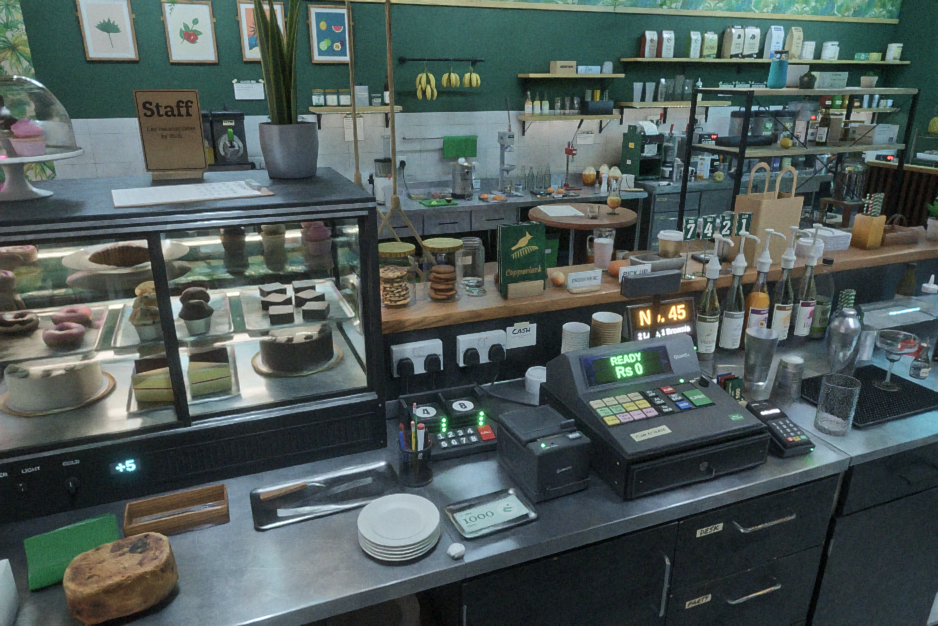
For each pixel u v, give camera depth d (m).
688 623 1.622
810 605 1.834
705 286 2.220
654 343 1.726
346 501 1.435
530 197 5.369
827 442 1.706
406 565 1.273
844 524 1.733
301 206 1.398
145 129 1.643
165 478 1.480
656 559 1.497
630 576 1.483
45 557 1.262
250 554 1.302
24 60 4.279
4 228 1.212
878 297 2.563
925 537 1.912
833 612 1.858
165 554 1.156
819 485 1.637
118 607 1.117
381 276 1.904
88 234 1.267
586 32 5.646
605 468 1.519
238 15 4.630
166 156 1.677
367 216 1.468
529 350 2.032
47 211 1.287
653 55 5.858
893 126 3.979
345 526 1.383
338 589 1.214
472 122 5.532
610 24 5.704
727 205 5.910
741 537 1.588
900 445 1.704
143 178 1.695
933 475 1.747
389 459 1.624
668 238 2.260
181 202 1.373
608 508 1.442
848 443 1.699
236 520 1.401
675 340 1.749
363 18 4.953
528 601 1.387
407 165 5.447
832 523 1.728
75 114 4.478
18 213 1.268
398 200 2.934
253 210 1.364
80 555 1.162
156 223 1.305
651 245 5.797
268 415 1.526
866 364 2.163
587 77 5.786
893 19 6.827
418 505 1.375
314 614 1.187
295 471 1.574
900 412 1.835
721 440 1.523
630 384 1.670
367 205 1.450
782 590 1.728
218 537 1.349
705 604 1.623
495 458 1.629
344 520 1.401
